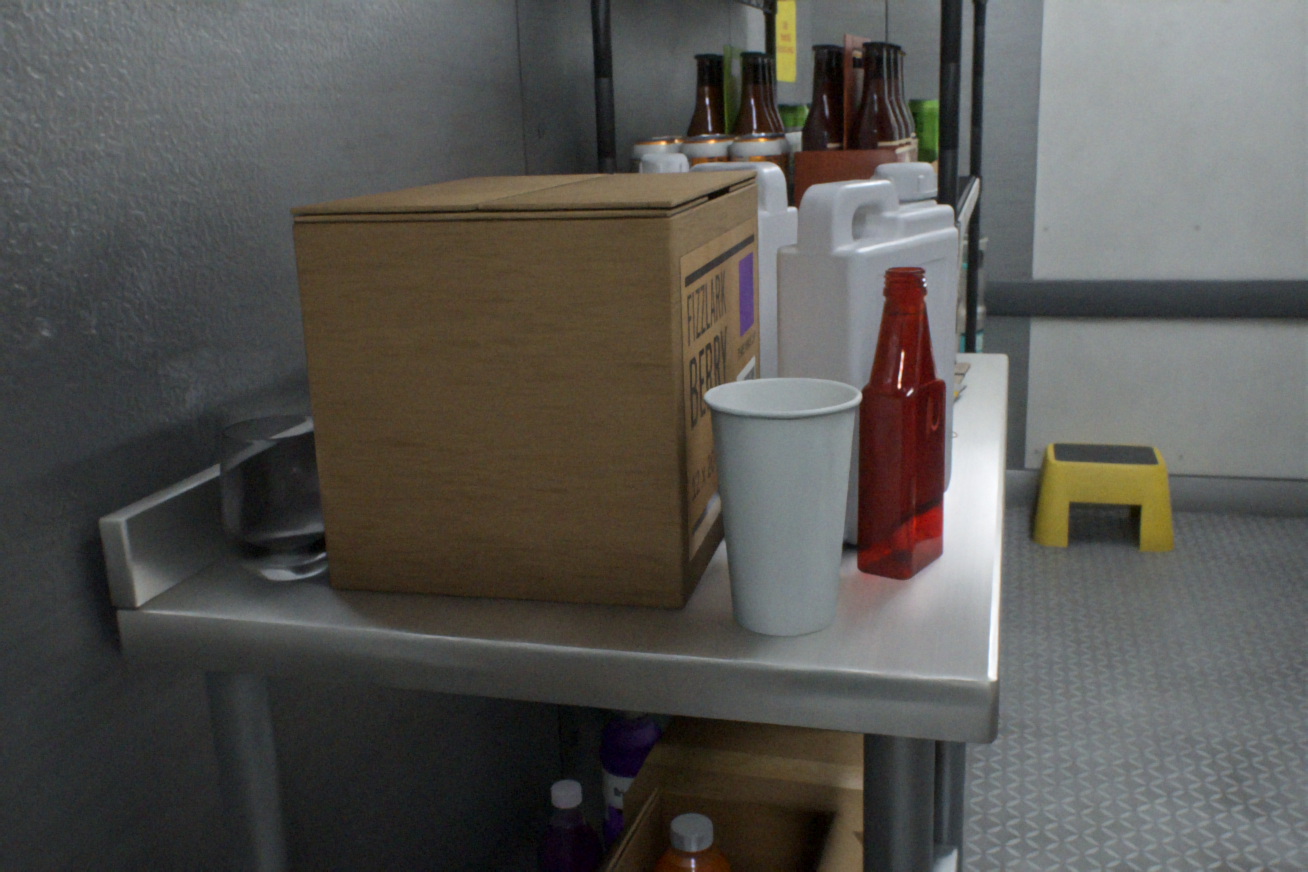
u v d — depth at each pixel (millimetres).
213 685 831
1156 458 3335
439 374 767
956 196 1535
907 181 895
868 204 848
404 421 780
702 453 809
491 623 759
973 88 2613
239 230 948
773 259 1081
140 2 832
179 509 839
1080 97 3389
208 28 903
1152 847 2003
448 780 1347
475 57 1350
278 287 1001
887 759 716
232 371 945
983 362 1453
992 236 3544
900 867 731
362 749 1160
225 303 934
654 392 738
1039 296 3528
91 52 790
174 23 866
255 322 972
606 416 749
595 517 767
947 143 1515
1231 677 2570
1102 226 3456
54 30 759
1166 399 3525
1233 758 2260
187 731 907
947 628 728
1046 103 3415
